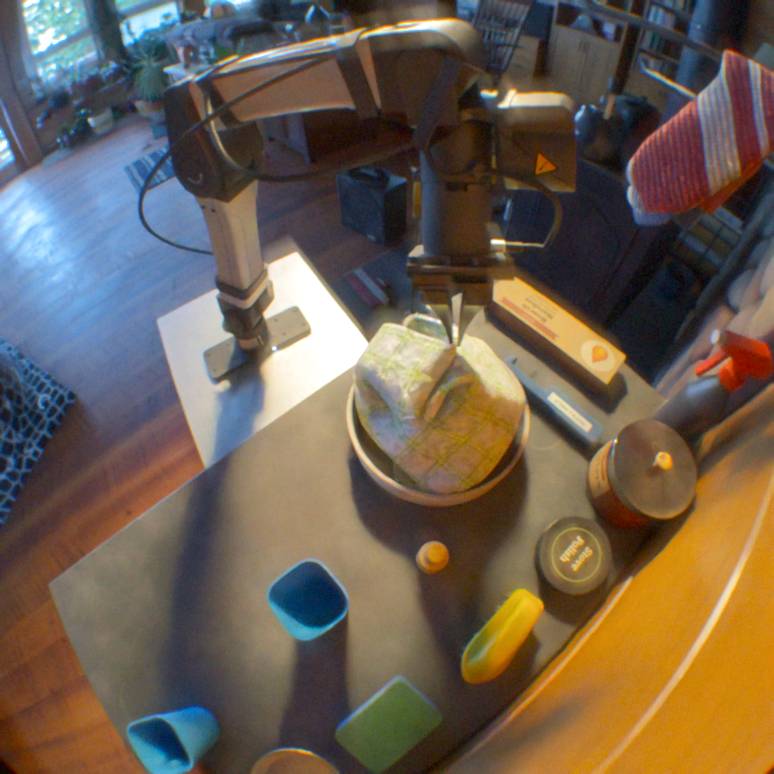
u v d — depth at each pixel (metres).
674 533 0.352
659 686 0.170
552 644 0.346
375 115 0.235
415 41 0.183
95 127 3.054
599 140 0.795
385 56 0.197
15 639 0.769
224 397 0.613
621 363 0.549
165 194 2.185
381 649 0.352
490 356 0.456
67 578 0.366
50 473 1.150
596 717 0.194
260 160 0.374
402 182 1.579
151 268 1.760
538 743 0.214
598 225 0.943
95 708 0.709
